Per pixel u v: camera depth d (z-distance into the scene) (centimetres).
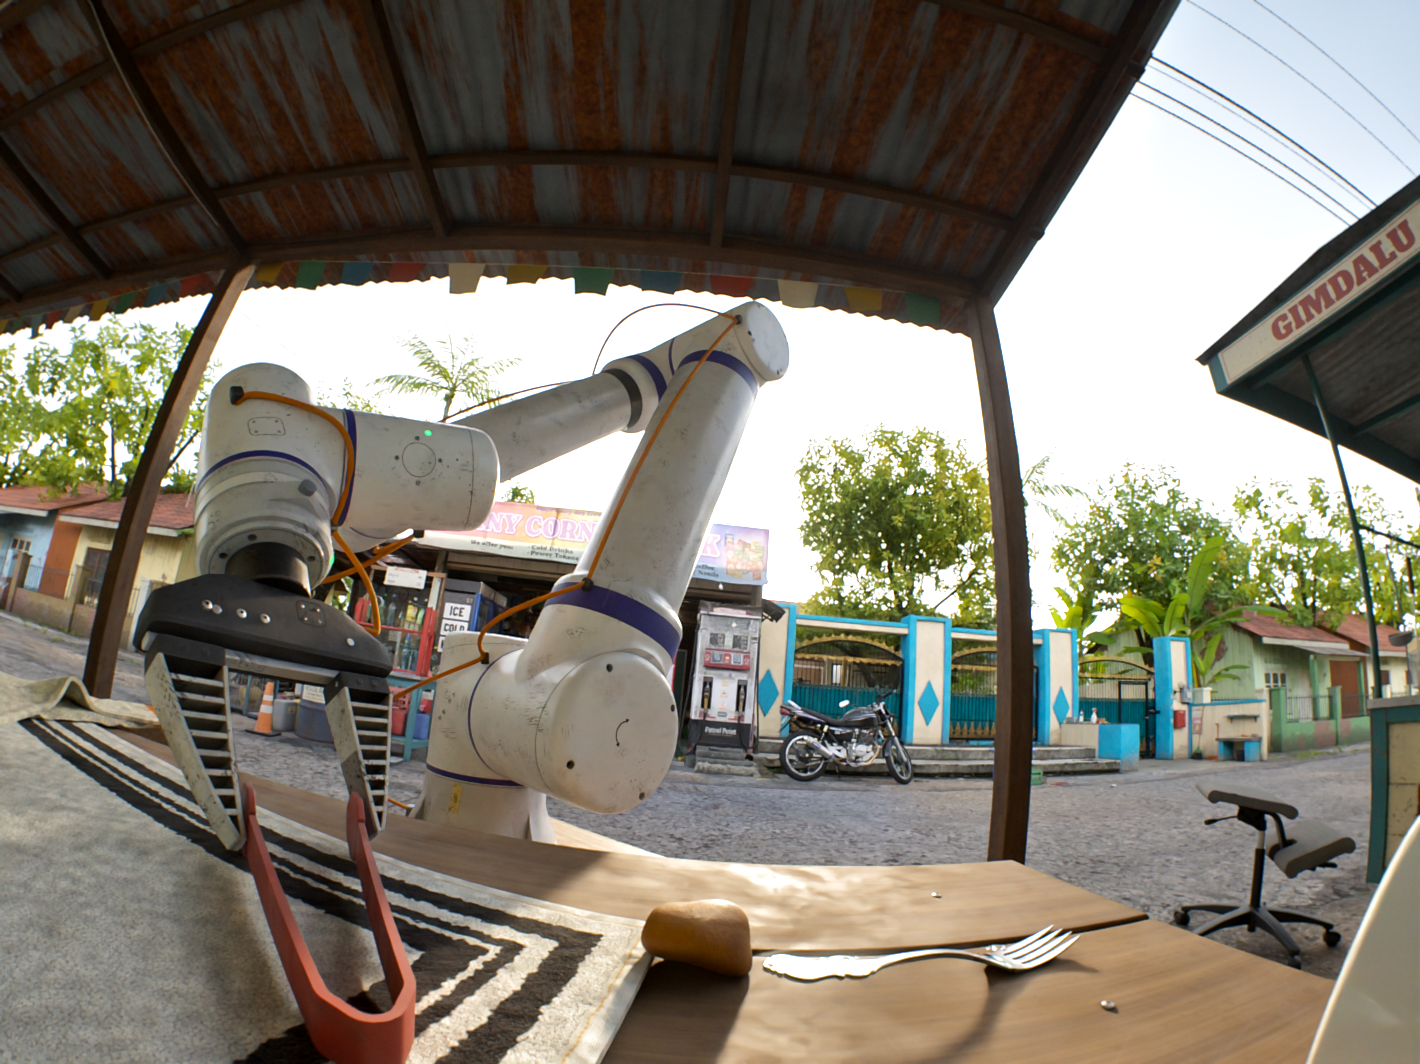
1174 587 1103.6
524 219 171.1
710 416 68.9
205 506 27.5
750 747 672.0
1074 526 1405.7
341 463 36.4
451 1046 11.1
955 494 1037.4
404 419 42.2
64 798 16.8
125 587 134.8
